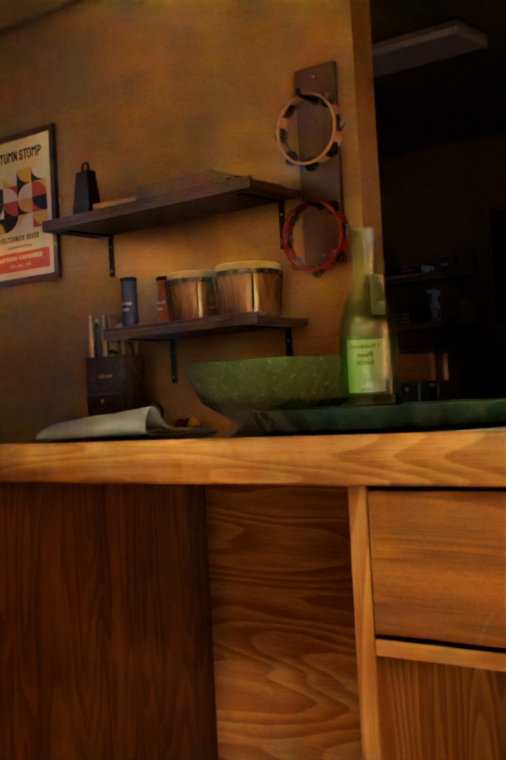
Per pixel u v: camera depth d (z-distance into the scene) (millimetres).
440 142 6831
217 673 1541
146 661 1436
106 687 1375
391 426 911
